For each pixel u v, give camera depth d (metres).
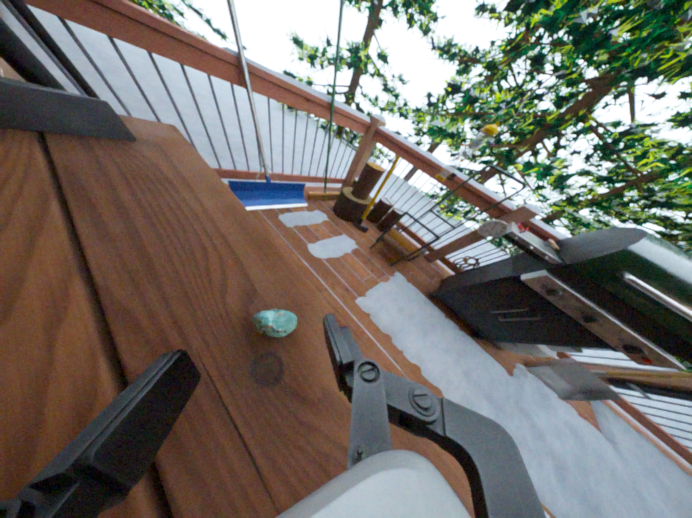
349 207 1.466
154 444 0.051
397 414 0.052
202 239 0.139
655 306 0.570
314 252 1.172
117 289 0.097
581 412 1.147
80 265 0.100
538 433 0.887
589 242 0.729
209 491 0.067
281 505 0.071
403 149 1.383
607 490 0.810
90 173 0.140
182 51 0.662
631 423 1.277
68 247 0.102
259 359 0.101
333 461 0.085
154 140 0.203
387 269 1.376
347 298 1.021
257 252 0.152
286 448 0.082
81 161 0.144
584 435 0.977
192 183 0.179
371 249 1.481
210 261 0.130
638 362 0.622
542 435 0.880
